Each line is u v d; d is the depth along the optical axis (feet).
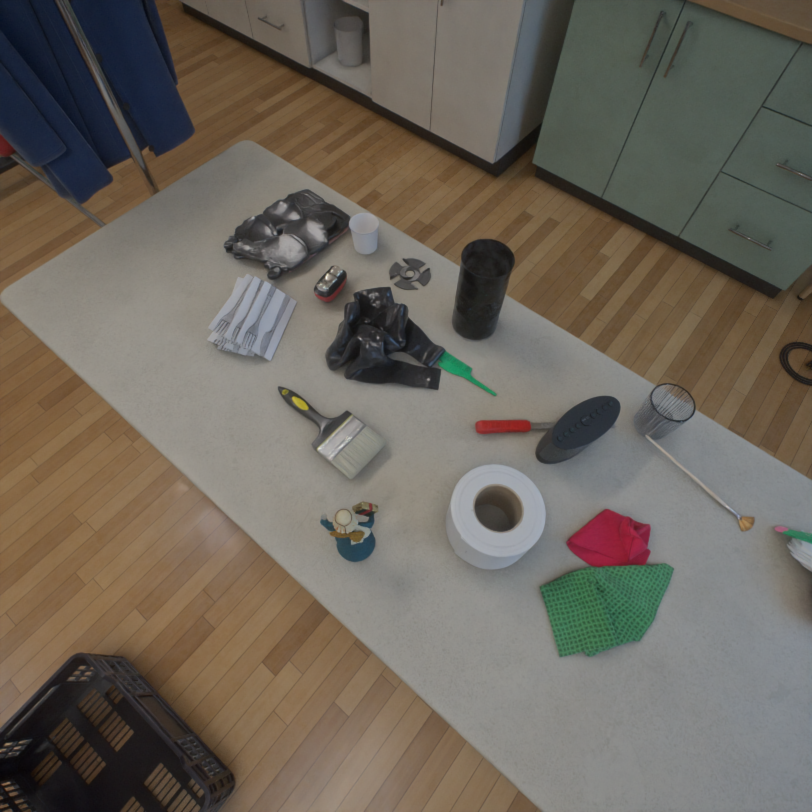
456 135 7.840
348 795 4.341
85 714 4.586
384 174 8.161
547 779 2.431
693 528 3.026
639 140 6.544
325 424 3.215
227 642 4.886
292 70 9.514
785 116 5.411
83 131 4.238
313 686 4.723
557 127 7.141
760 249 6.497
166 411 3.334
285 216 4.098
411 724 4.594
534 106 7.737
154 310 3.728
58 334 3.611
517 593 2.832
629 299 7.013
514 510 2.861
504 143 7.661
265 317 3.585
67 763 4.371
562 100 6.835
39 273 3.876
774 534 3.017
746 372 6.474
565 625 2.737
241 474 3.136
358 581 2.848
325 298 3.671
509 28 6.222
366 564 2.892
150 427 3.277
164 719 4.284
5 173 8.010
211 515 5.472
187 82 9.270
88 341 3.587
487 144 7.585
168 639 4.889
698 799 2.405
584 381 3.503
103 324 3.659
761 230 6.334
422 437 3.278
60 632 4.901
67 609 5.000
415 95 7.825
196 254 3.998
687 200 6.669
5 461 5.723
